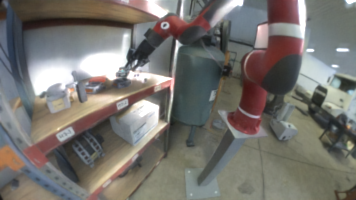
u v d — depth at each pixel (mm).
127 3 249
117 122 613
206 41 970
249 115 442
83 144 401
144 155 1059
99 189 345
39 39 206
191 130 1365
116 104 381
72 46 412
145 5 315
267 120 2292
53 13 170
